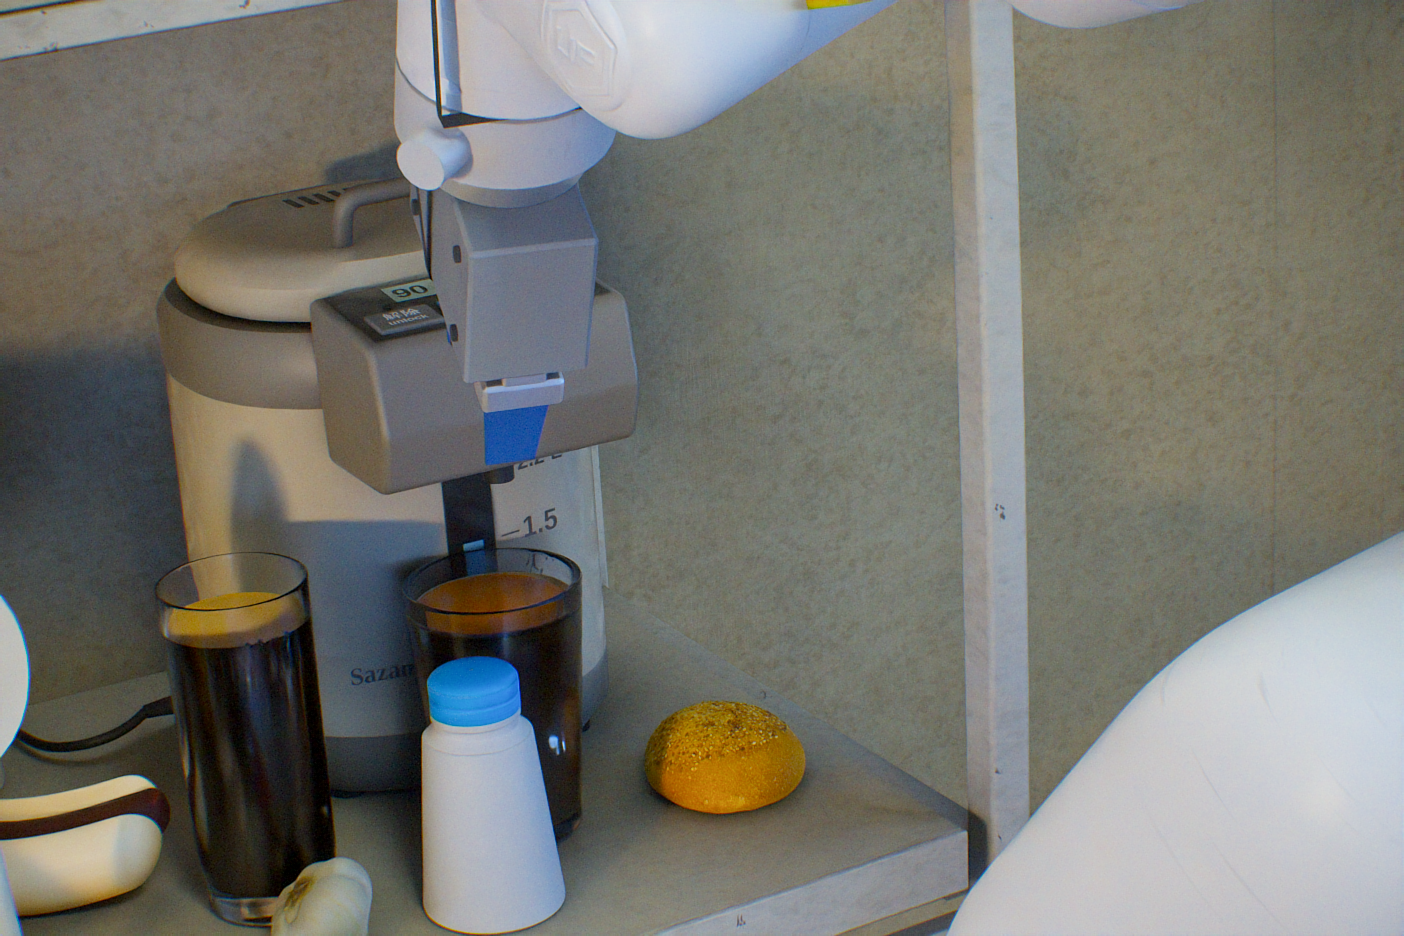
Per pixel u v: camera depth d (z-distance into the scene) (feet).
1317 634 1.929
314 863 3.652
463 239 2.880
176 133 4.561
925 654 5.704
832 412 5.417
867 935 5.831
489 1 2.634
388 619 3.973
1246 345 5.951
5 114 4.393
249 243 3.978
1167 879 1.995
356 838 3.968
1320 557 6.251
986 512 3.765
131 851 3.702
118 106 4.494
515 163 2.832
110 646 4.746
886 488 5.536
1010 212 3.643
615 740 4.251
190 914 3.759
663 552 5.298
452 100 2.788
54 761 4.278
